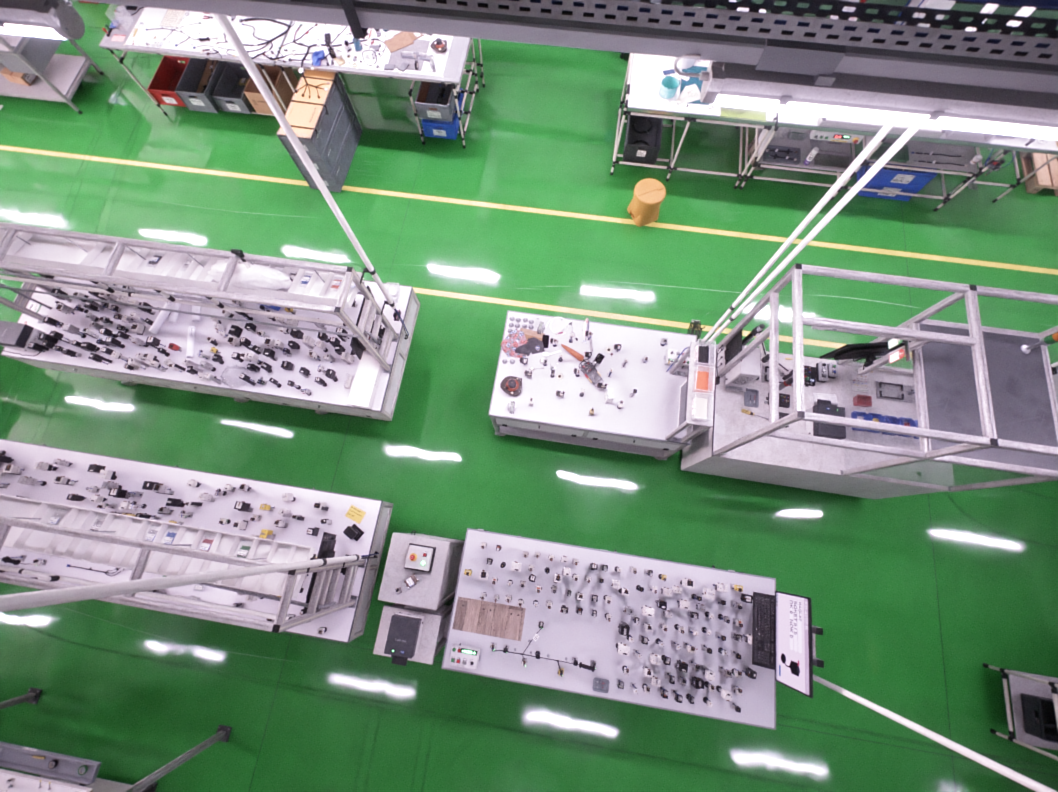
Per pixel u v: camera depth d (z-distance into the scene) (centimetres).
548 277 540.6
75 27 133.1
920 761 397.2
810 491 464.3
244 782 402.5
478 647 348.4
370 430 491.6
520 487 471.2
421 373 509.1
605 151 591.9
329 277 342.4
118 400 507.0
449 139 602.4
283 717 416.2
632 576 360.6
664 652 344.9
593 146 594.5
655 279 537.1
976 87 112.4
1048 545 445.3
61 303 426.8
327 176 556.9
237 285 331.2
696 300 528.3
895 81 113.4
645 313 524.8
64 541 291.9
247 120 618.5
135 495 378.7
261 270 328.3
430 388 503.9
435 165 590.8
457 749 406.5
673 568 361.7
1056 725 384.7
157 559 287.4
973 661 418.2
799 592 437.6
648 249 548.9
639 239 553.1
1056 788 389.9
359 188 582.7
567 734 408.1
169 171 596.4
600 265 543.9
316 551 370.7
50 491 389.0
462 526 461.2
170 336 428.5
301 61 519.6
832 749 401.0
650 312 525.0
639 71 503.0
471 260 549.3
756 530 454.6
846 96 114.3
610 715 411.6
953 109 113.2
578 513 462.6
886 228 550.8
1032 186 555.0
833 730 405.0
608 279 538.3
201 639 436.1
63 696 424.6
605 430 396.7
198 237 566.3
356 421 494.8
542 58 640.2
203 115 622.5
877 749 400.4
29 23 130.1
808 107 118.3
